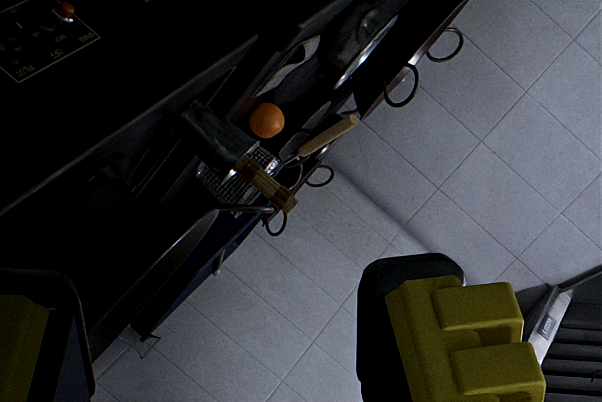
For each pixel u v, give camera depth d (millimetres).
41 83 1928
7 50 1922
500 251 4066
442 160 3975
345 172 4054
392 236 4024
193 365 3123
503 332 179
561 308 3978
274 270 3546
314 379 3376
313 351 3442
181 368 3091
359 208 4002
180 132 2352
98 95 1996
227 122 2368
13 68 1906
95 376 2904
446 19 3221
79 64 2013
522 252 4054
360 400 3443
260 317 3389
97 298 1969
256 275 3484
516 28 3760
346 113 3750
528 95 3837
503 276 4101
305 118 2911
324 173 3996
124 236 2035
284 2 2457
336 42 2846
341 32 2843
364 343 183
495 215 4018
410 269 182
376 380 177
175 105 2165
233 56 2290
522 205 3987
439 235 4083
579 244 4006
